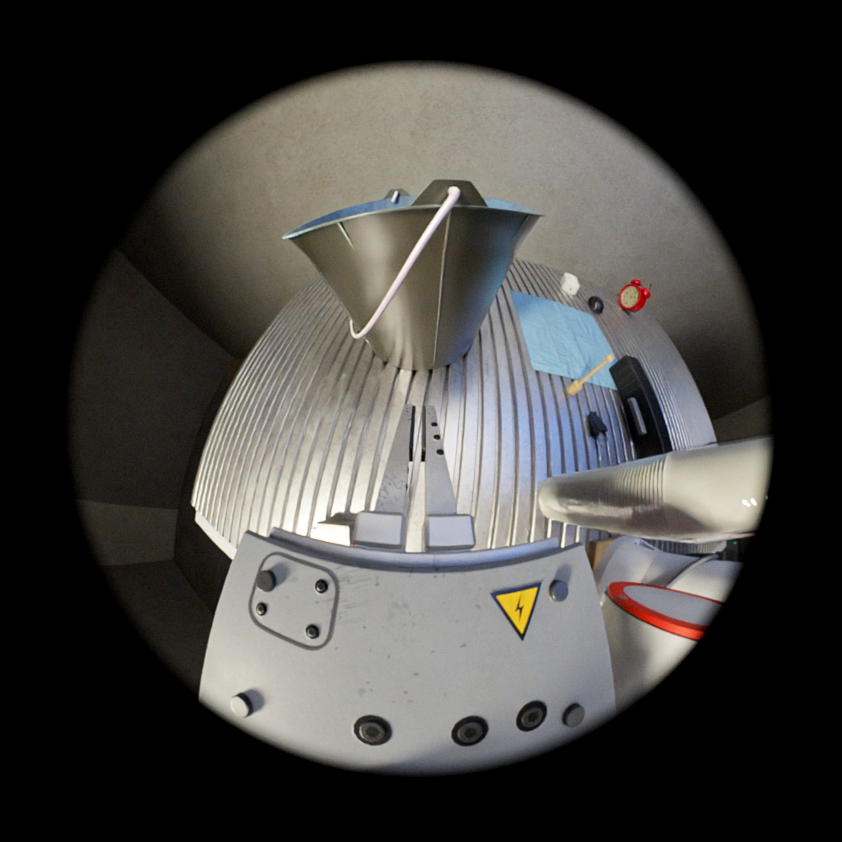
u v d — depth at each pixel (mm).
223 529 203
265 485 239
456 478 240
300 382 316
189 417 1236
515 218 74
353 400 287
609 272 428
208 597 598
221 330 1234
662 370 272
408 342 220
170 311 709
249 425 291
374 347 270
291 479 246
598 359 291
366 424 277
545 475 217
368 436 260
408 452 74
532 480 225
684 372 264
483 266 121
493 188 329
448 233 83
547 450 238
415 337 209
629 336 328
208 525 204
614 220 224
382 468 241
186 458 1188
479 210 66
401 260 106
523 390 272
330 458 251
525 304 369
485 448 241
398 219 71
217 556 813
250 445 274
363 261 108
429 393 295
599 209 224
